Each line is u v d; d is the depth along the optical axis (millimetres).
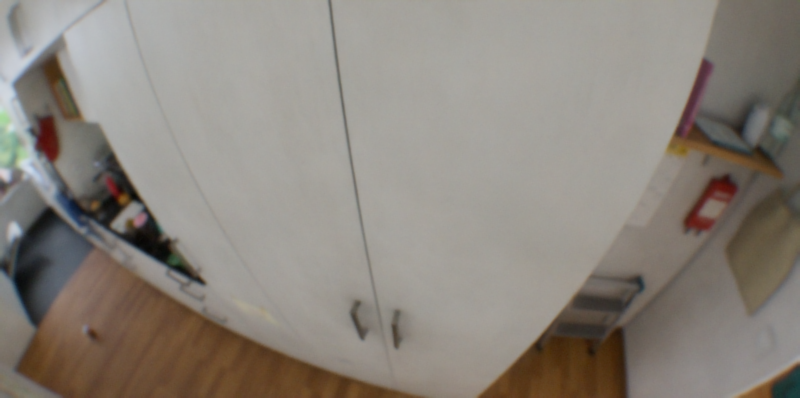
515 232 424
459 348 775
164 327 1728
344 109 372
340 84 347
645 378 1164
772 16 352
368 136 383
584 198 351
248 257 746
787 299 419
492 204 401
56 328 1478
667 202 955
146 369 1453
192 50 354
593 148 304
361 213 487
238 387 1481
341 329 910
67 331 1494
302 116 388
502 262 476
